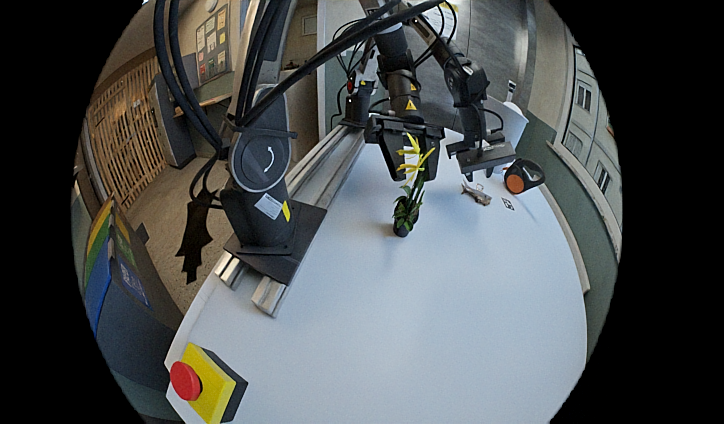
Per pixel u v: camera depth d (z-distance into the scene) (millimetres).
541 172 279
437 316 197
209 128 91
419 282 235
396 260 261
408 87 242
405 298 219
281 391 130
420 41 772
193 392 56
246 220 194
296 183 336
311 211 276
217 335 159
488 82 186
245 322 182
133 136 1115
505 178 430
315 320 197
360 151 481
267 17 64
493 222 322
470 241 285
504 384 97
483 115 232
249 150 126
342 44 66
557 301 145
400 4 217
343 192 369
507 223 320
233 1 638
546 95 418
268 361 153
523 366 100
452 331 179
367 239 288
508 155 208
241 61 104
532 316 154
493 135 266
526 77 480
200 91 1414
